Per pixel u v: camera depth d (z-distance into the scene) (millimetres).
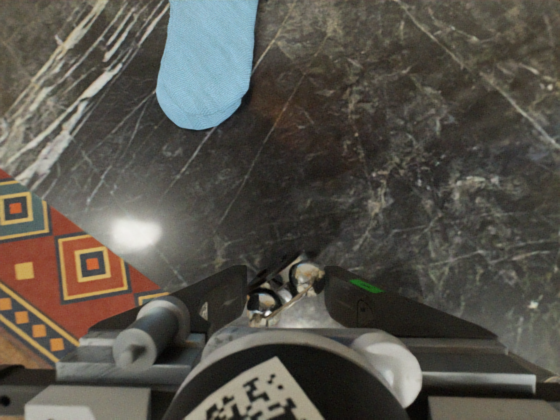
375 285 115
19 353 830
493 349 67
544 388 61
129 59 237
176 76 217
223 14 229
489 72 242
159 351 60
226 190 216
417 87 237
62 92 230
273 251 208
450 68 242
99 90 231
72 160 219
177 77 217
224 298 122
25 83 231
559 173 225
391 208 216
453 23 251
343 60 241
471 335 72
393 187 220
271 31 245
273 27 246
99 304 856
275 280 143
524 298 205
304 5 251
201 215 212
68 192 214
